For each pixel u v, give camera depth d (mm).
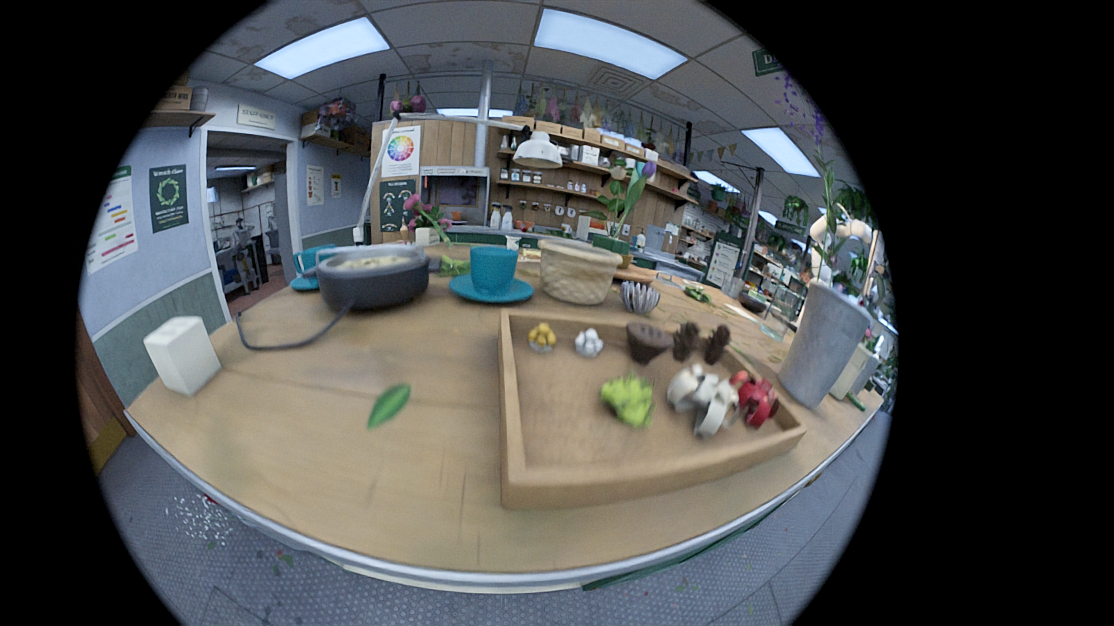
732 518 101
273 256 5038
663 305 526
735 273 2566
